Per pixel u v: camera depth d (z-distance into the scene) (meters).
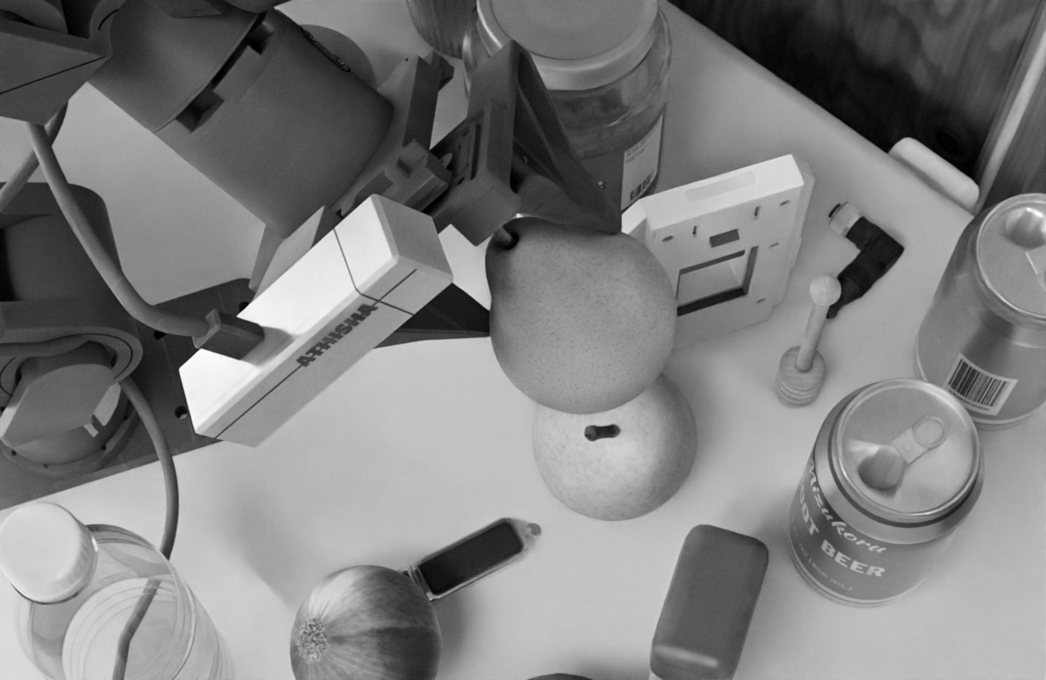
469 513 0.782
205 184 0.846
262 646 0.760
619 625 0.762
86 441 0.761
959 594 0.764
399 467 0.790
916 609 0.762
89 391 0.693
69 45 0.497
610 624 0.762
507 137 0.562
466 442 0.795
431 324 0.649
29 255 0.671
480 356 0.810
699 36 0.875
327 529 0.780
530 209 0.594
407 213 0.510
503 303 0.632
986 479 0.784
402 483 0.788
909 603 0.763
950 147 1.254
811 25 1.261
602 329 0.633
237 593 0.769
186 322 0.501
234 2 0.523
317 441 0.796
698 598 0.685
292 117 0.555
